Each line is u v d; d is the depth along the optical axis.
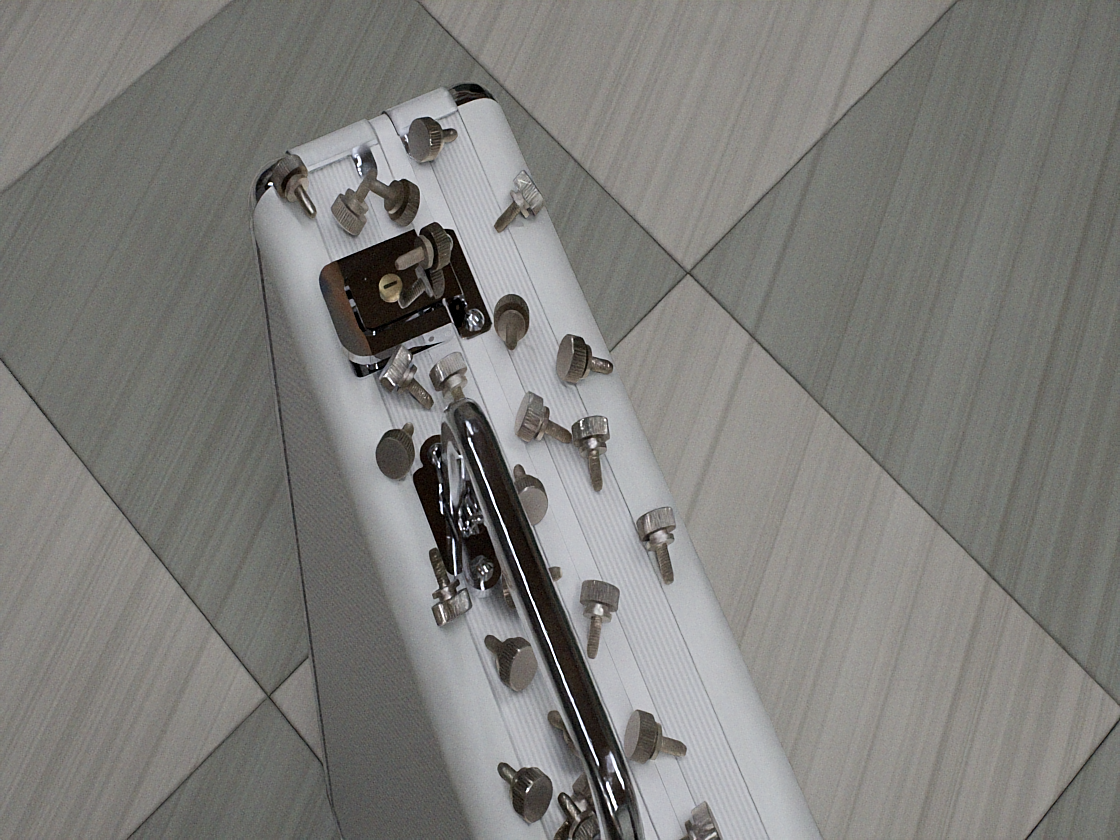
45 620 1.116
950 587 1.125
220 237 1.232
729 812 0.648
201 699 1.095
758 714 0.664
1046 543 1.137
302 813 1.065
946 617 1.117
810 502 1.149
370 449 0.707
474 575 0.680
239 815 1.065
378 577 0.702
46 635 1.112
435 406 0.716
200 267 1.222
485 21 1.308
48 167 1.255
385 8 1.313
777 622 1.115
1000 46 1.299
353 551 0.748
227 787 1.072
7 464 1.160
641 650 0.673
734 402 1.179
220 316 1.206
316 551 0.846
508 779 0.647
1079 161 1.258
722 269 1.221
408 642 0.683
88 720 1.089
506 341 0.712
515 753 0.656
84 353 1.194
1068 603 1.121
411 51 1.297
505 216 0.747
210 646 1.109
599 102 1.278
